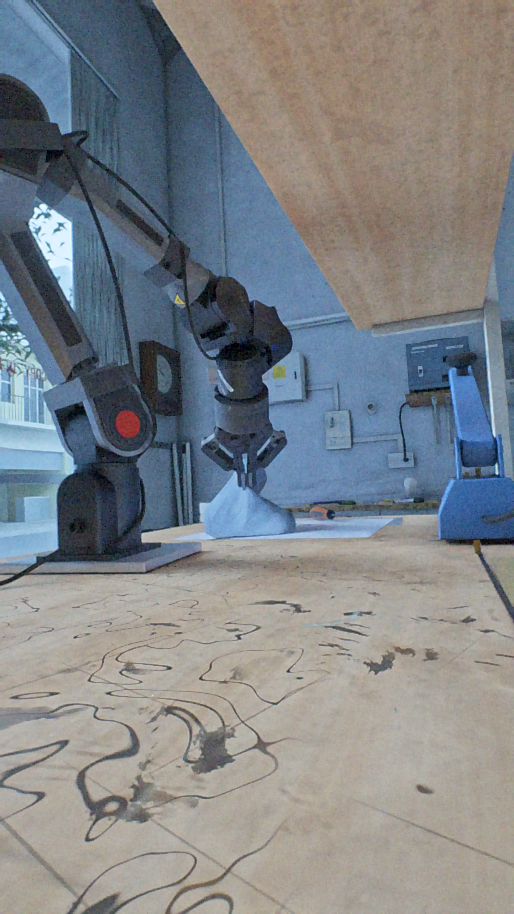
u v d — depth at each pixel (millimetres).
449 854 87
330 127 419
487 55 353
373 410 2596
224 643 217
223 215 2975
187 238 3065
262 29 325
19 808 107
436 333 2528
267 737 133
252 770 118
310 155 454
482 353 2448
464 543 507
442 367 2190
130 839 96
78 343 473
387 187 510
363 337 2658
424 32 332
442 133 433
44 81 2807
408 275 733
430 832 93
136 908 79
